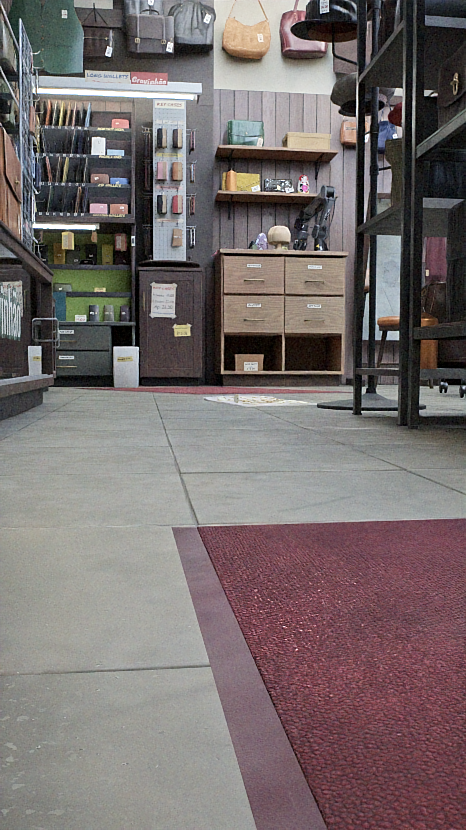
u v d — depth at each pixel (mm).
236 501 828
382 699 328
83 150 4838
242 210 5119
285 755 284
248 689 344
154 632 423
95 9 4706
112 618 446
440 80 1654
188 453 1260
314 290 4770
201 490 899
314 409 2458
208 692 346
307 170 5158
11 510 769
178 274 4674
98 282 4878
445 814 243
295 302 4760
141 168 5007
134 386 4477
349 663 368
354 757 279
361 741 291
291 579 511
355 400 2214
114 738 303
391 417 2114
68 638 413
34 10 4243
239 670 366
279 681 347
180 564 568
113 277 4888
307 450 1310
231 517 740
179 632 424
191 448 1333
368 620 430
